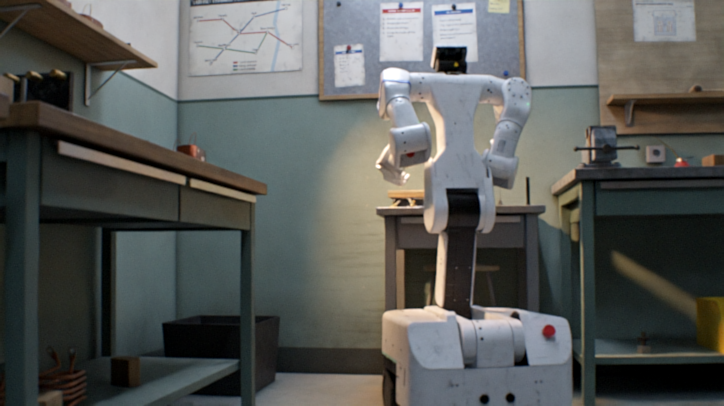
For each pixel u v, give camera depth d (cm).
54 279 262.6
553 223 347.2
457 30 359.4
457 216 252.5
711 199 269.8
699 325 303.7
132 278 326.9
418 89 261.0
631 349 296.1
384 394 266.9
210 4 382.8
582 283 276.6
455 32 359.5
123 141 166.0
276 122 373.1
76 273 278.3
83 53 273.2
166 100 368.4
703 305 298.6
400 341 230.6
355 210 363.6
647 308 337.3
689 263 335.3
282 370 364.7
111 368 223.8
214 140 378.0
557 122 349.8
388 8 365.9
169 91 372.3
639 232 340.2
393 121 244.3
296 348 364.2
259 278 369.5
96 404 193.9
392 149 243.9
